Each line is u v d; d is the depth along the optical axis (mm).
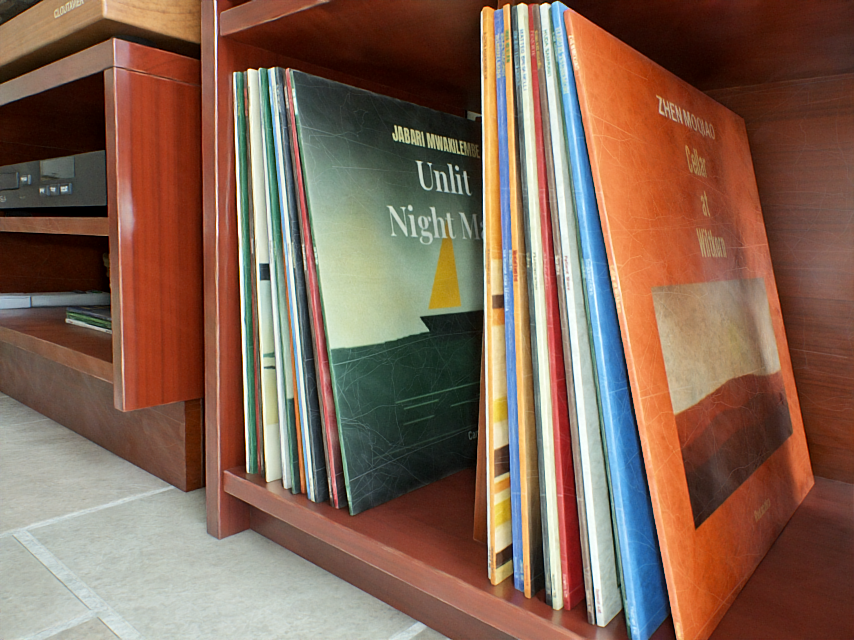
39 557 486
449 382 531
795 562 392
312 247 448
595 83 313
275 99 452
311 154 446
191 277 561
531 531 342
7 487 613
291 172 452
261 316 482
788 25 407
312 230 441
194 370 573
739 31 422
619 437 306
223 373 505
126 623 407
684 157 401
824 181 526
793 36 428
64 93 596
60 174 648
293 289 454
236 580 461
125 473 658
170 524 546
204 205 494
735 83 552
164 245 539
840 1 366
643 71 368
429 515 442
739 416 403
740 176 501
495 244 342
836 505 484
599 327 303
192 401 608
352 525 422
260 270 480
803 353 545
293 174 453
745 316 449
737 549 361
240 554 499
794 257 544
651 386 306
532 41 320
